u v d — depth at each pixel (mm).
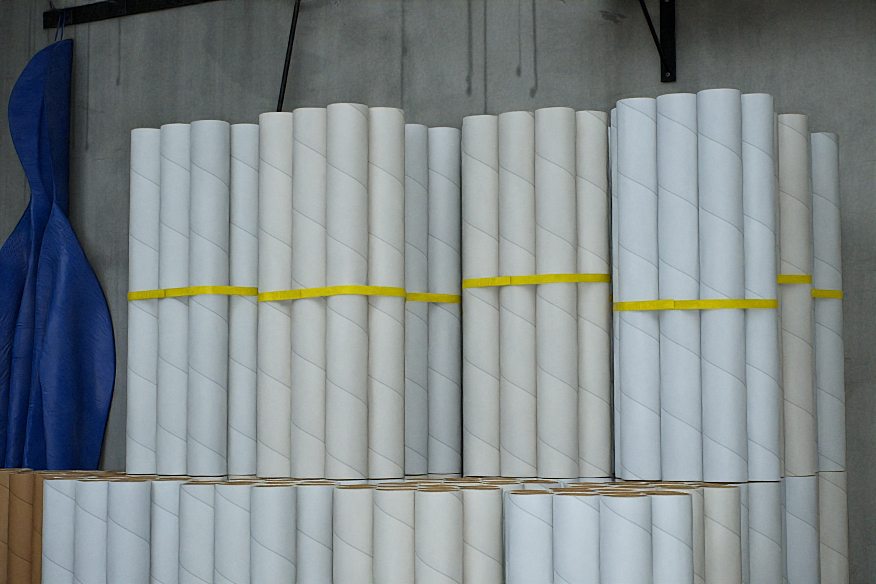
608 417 2061
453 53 2894
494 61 2847
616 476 2033
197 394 2118
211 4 3201
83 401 3231
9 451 3229
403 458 2042
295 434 2031
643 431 1960
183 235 2165
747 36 2601
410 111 2933
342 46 3024
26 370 3268
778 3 2577
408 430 2138
